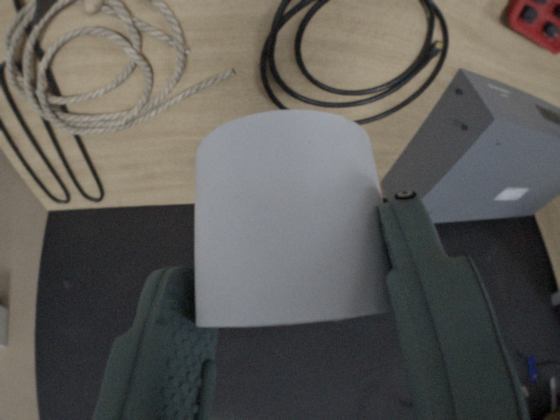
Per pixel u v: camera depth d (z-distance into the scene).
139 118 0.335
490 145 0.321
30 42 0.197
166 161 0.423
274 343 0.448
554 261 0.564
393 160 0.490
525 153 0.343
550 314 0.539
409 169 0.456
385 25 0.267
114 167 0.414
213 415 0.383
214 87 0.323
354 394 0.424
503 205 0.500
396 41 0.286
